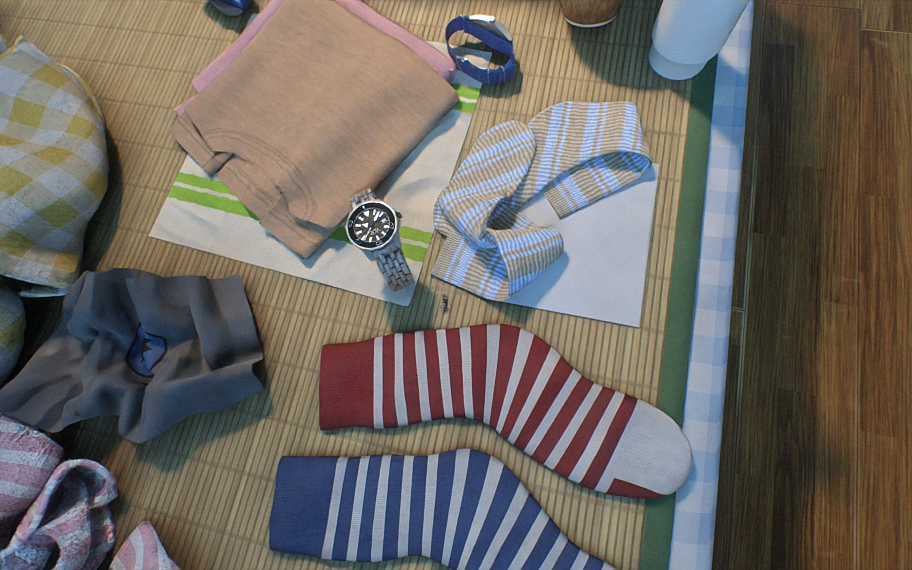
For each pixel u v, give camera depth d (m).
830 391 0.807
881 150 0.912
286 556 0.357
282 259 0.424
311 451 0.377
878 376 0.805
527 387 0.363
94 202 0.432
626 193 0.406
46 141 0.425
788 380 0.818
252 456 0.381
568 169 0.408
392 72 0.431
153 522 0.375
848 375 0.810
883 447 0.775
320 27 0.458
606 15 0.428
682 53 0.396
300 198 0.421
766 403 0.812
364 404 0.374
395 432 0.374
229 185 0.450
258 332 0.409
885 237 0.867
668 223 0.396
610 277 0.387
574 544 0.335
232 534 0.366
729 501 0.778
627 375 0.367
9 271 0.374
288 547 0.350
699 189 0.401
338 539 0.348
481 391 0.364
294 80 0.455
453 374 0.373
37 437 0.368
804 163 0.922
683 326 0.371
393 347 0.385
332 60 0.457
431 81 0.430
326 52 0.458
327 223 0.406
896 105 0.934
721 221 0.397
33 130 0.427
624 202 0.404
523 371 0.368
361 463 0.363
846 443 0.783
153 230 0.448
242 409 0.392
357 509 0.353
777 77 0.978
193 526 0.371
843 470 0.772
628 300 0.381
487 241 0.377
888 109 0.933
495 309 0.392
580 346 0.376
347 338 0.399
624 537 0.337
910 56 0.959
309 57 0.458
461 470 0.353
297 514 0.356
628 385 0.364
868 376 0.806
